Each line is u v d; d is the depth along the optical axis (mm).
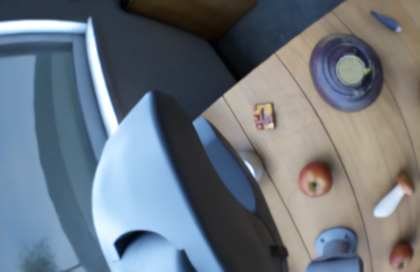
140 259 56
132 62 502
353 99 174
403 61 161
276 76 324
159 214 52
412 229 167
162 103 81
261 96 352
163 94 93
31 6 242
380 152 224
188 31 990
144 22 687
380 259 215
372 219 239
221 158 109
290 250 367
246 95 371
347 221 276
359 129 246
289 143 336
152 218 54
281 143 346
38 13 266
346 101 182
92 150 349
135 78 479
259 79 347
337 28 228
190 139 72
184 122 82
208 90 765
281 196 364
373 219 237
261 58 1074
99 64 366
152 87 515
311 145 309
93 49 387
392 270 184
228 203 63
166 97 92
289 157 340
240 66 1175
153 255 53
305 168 282
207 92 749
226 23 1073
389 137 209
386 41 173
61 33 374
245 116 383
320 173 255
